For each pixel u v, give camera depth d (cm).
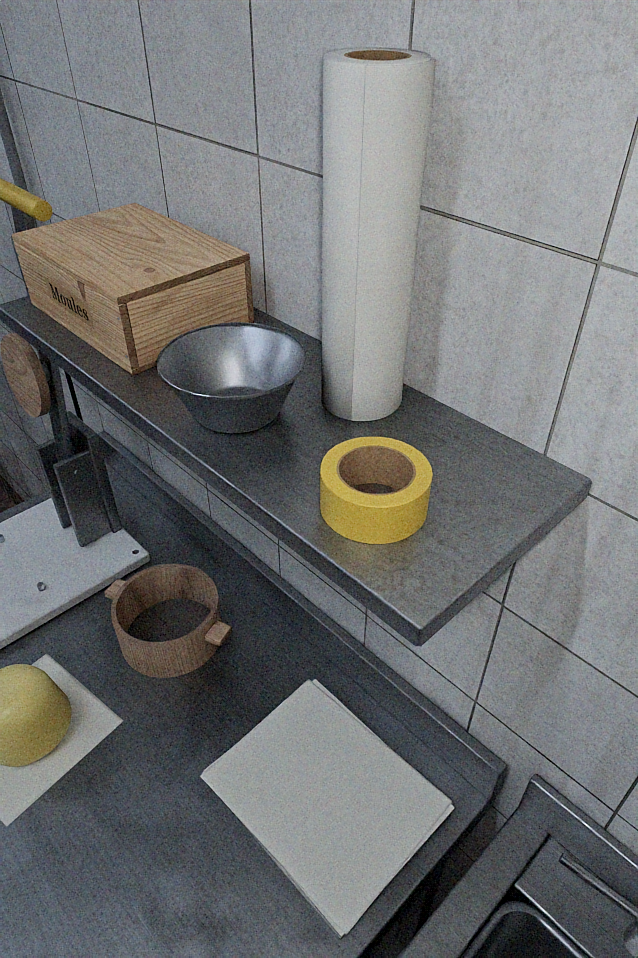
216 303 74.8
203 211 83.7
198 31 69.9
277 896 84.3
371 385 62.5
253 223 77.6
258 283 82.1
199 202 83.5
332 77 47.9
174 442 62.8
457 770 96.2
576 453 59.1
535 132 49.0
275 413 63.6
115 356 72.6
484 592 77.1
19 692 93.4
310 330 78.8
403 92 47.2
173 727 101.8
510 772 90.3
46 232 79.3
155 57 77.0
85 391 145.9
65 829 90.4
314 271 73.6
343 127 49.1
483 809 93.0
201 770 96.7
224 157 76.0
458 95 52.1
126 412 68.1
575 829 82.4
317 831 88.8
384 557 51.3
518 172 51.3
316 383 70.5
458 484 58.0
